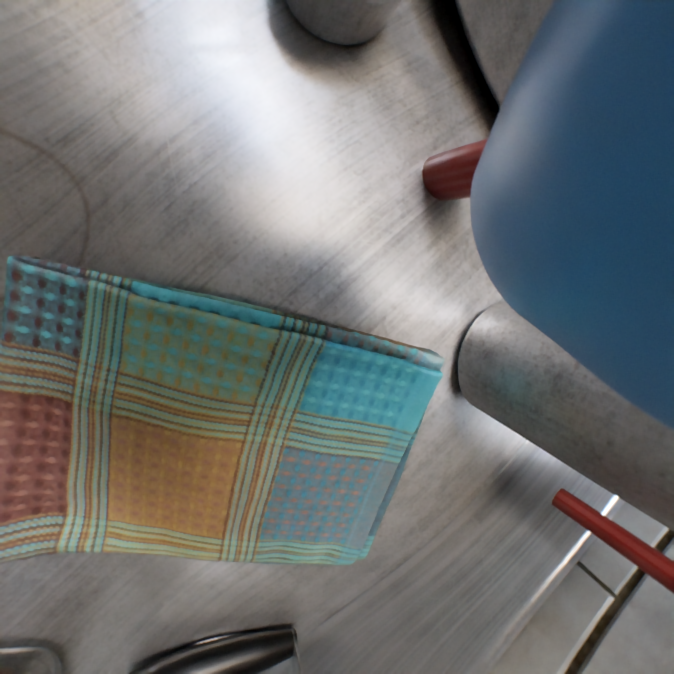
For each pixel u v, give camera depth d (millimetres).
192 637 197
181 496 155
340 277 170
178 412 143
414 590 228
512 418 164
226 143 133
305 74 136
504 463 271
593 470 113
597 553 187
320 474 181
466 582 208
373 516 195
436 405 216
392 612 222
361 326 181
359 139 155
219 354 144
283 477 174
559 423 128
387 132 159
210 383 145
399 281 183
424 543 260
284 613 225
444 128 170
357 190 162
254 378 152
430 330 199
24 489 120
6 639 149
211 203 139
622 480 101
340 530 194
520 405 154
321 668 217
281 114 138
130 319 124
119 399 131
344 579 237
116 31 105
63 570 150
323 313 172
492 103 177
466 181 143
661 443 88
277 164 145
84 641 166
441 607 204
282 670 232
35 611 150
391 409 184
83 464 130
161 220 132
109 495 139
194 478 155
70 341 117
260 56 126
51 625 156
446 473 240
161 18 109
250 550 174
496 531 227
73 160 110
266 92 132
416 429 191
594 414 111
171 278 141
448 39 155
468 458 246
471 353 193
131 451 140
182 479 153
